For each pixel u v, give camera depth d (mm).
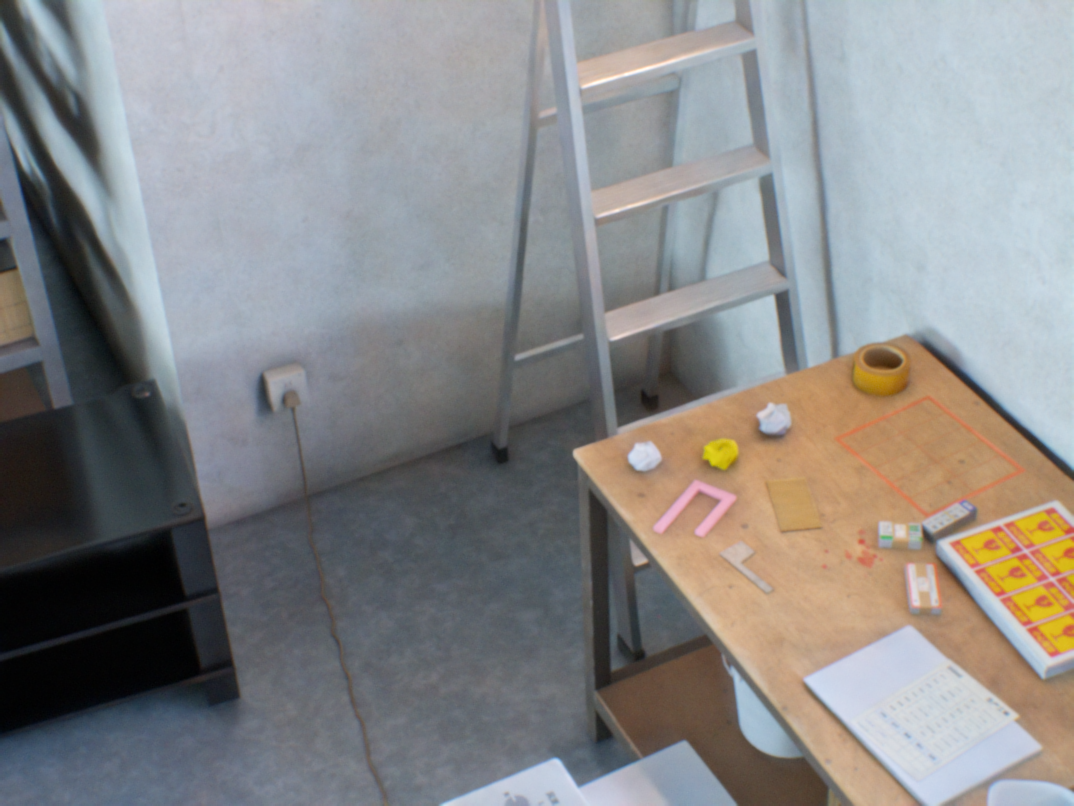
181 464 3746
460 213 4215
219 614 3792
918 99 3402
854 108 3609
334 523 4397
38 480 3725
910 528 3183
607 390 3731
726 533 3219
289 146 3919
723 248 4307
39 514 3646
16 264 4432
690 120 4259
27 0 4403
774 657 2992
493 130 4130
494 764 3814
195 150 3825
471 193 4198
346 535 4363
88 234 4681
